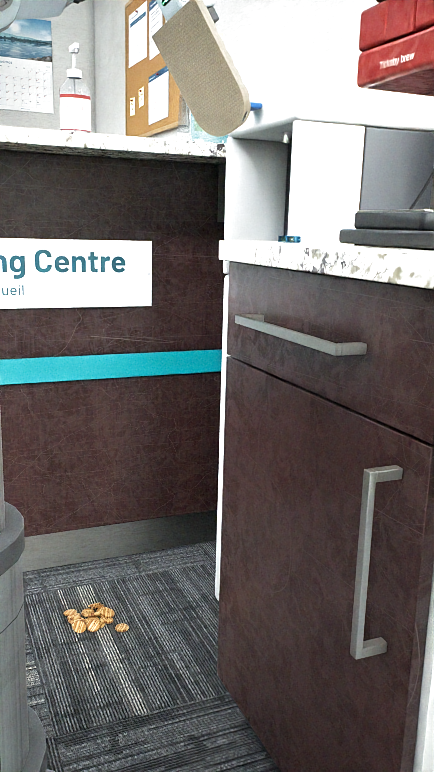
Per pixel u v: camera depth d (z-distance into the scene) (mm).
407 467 711
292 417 928
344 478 821
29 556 1797
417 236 826
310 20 1801
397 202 1306
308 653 929
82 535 1841
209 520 1983
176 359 1816
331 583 863
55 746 1208
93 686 1365
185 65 990
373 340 751
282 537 978
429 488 685
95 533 1855
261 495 1032
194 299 1806
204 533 1986
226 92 973
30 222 1609
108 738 1229
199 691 1358
